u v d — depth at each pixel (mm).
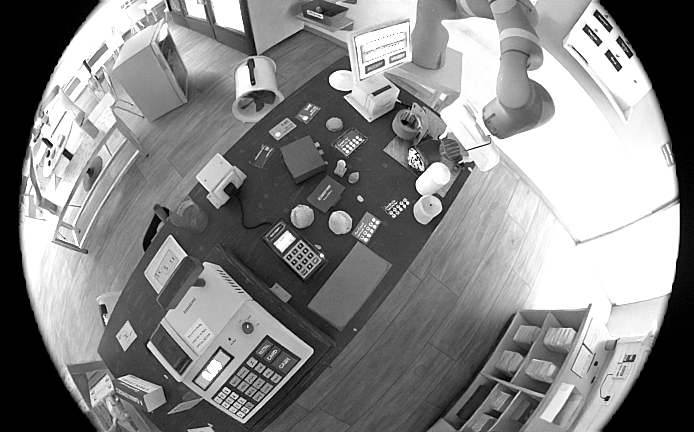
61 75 1243
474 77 1618
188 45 2158
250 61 1538
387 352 1577
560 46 862
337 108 935
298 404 1421
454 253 1792
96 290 1389
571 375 742
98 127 1171
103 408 534
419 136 929
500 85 468
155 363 624
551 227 1946
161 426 532
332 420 1405
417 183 862
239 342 543
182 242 757
